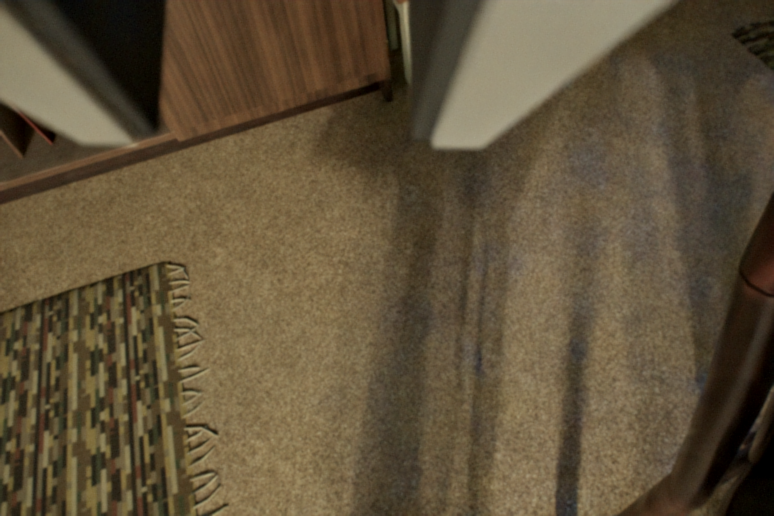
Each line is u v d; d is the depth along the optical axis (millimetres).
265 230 1267
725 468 428
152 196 1356
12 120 1330
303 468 973
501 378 1028
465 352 1062
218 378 1080
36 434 1047
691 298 1080
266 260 1221
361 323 1116
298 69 1284
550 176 1277
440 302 1126
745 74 1397
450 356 1061
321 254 1217
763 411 954
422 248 1201
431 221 1238
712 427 386
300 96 1341
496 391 1016
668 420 960
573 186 1255
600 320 1073
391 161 1347
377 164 1346
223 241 1261
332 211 1279
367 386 1043
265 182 1347
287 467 976
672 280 1105
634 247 1154
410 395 1026
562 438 960
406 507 923
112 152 1316
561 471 932
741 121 1314
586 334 1060
